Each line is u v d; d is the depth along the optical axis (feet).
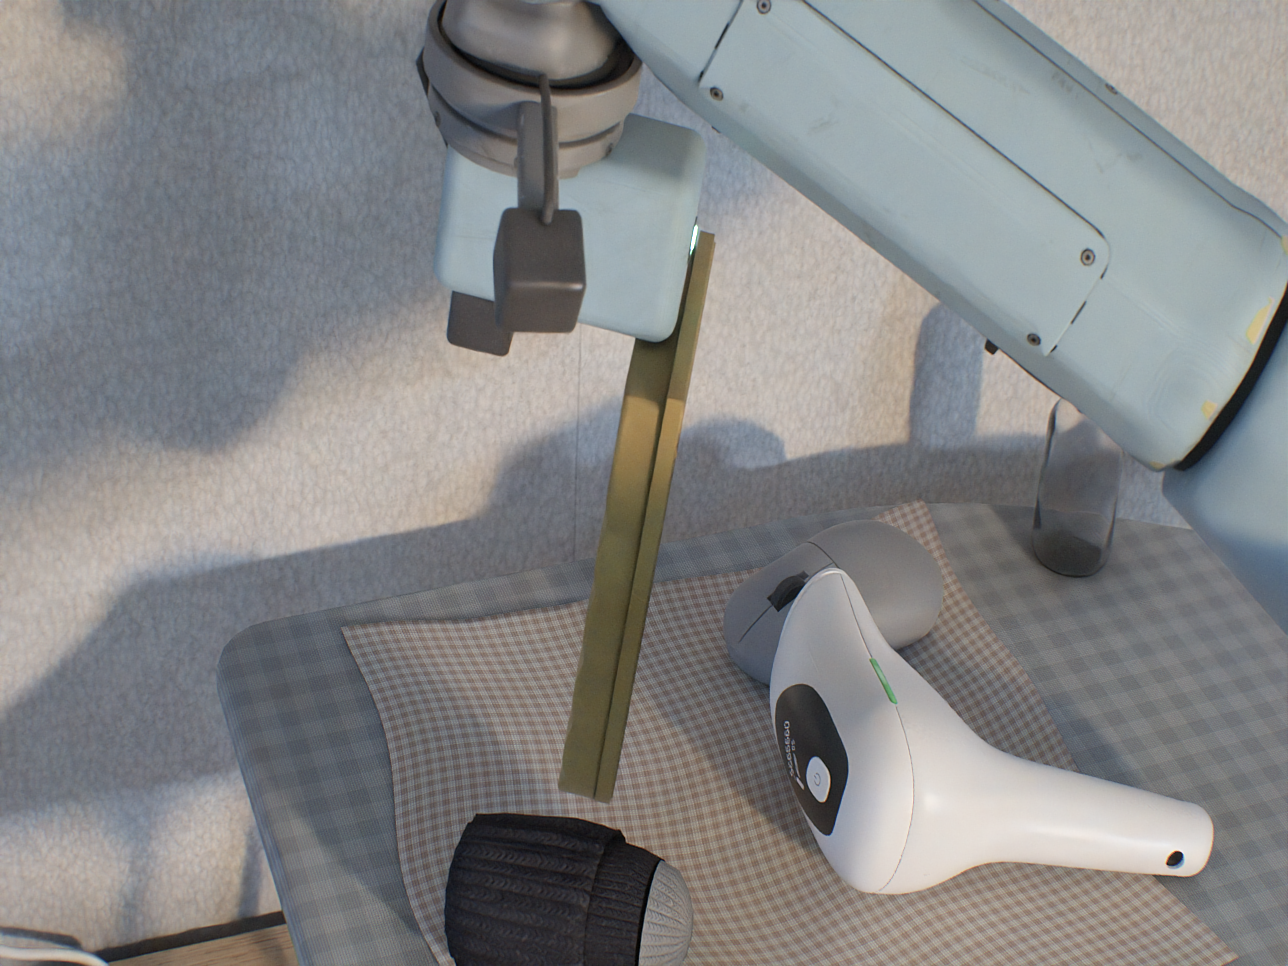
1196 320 2.218
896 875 3.059
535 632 3.568
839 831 3.076
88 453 3.573
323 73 3.427
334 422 3.703
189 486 3.663
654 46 2.265
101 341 3.495
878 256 3.926
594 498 3.947
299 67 3.409
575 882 2.921
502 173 2.406
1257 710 3.500
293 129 3.451
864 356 4.011
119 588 3.701
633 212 2.439
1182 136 4.037
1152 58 3.939
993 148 2.213
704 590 3.669
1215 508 2.266
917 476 4.173
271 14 3.356
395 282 3.628
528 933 2.916
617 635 2.596
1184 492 2.294
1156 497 4.406
